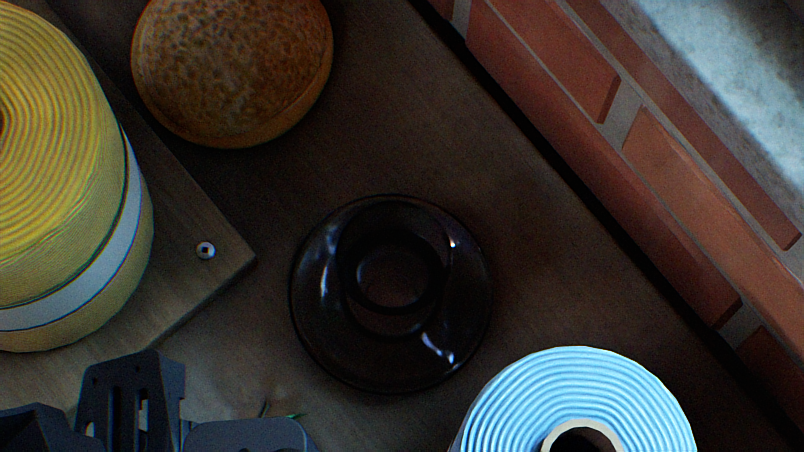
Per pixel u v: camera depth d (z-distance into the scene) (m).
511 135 0.962
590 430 0.759
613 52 0.810
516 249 0.953
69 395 0.893
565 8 0.826
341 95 0.952
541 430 0.758
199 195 0.916
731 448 0.953
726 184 0.810
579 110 0.913
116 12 0.942
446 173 0.954
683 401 0.954
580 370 0.764
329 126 0.949
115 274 0.837
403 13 0.964
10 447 0.639
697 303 0.962
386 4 0.963
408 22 0.963
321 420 0.926
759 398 0.994
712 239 0.875
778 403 0.974
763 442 0.956
